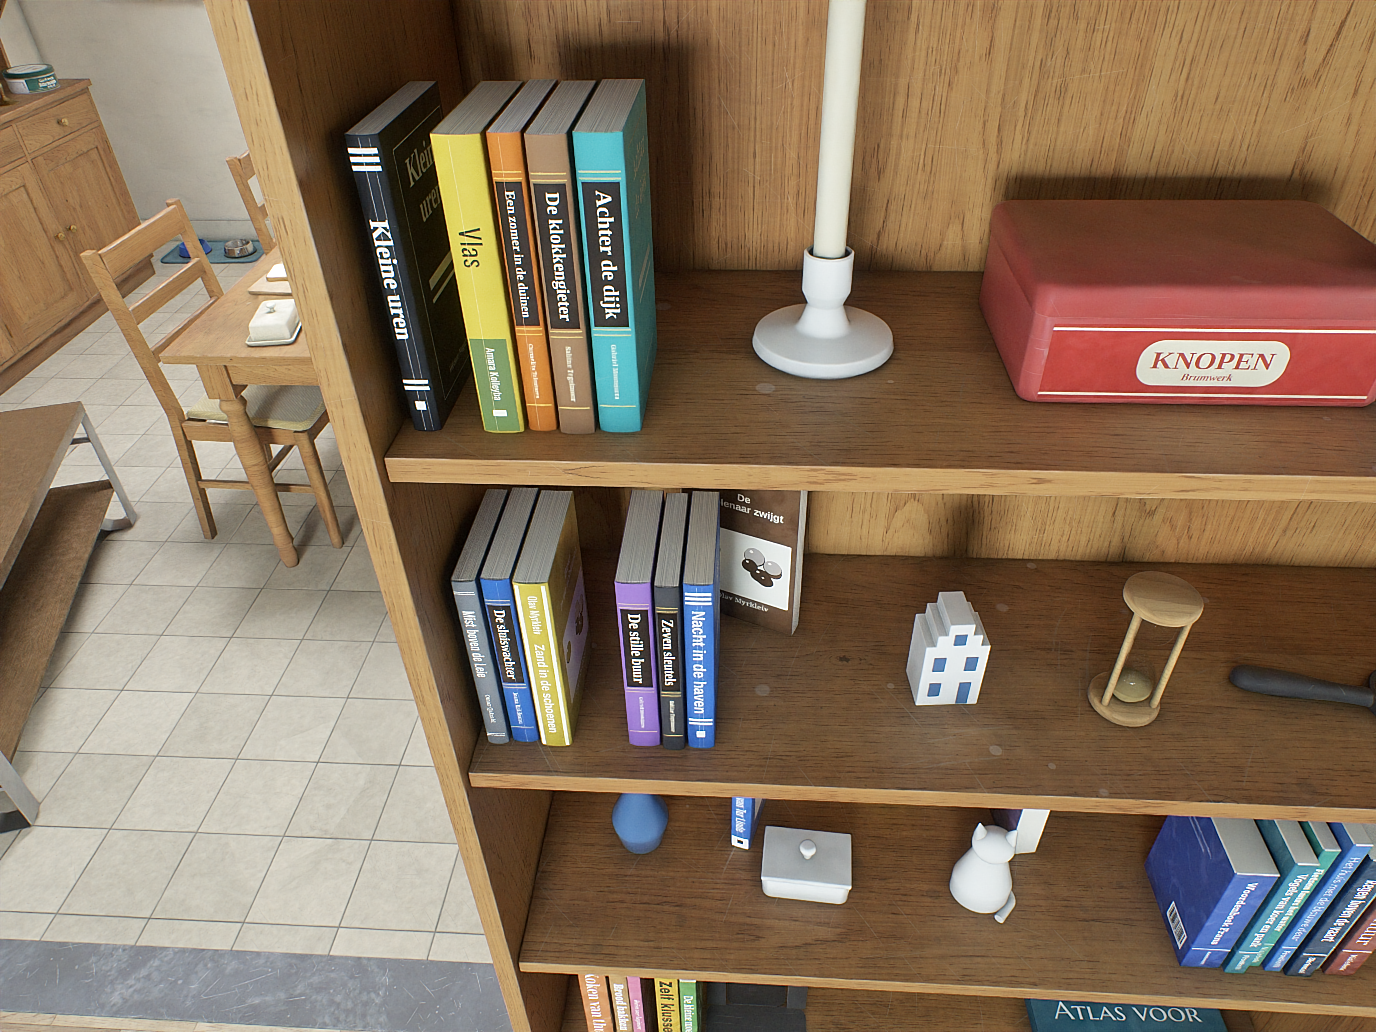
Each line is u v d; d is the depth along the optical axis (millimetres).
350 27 504
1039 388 585
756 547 814
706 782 733
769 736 768
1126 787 723
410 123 518
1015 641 848
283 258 473
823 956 929
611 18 662
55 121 3929
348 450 544
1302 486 531
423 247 543
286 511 3066
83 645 2593
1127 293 543
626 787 743
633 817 983
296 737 2324
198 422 2699
